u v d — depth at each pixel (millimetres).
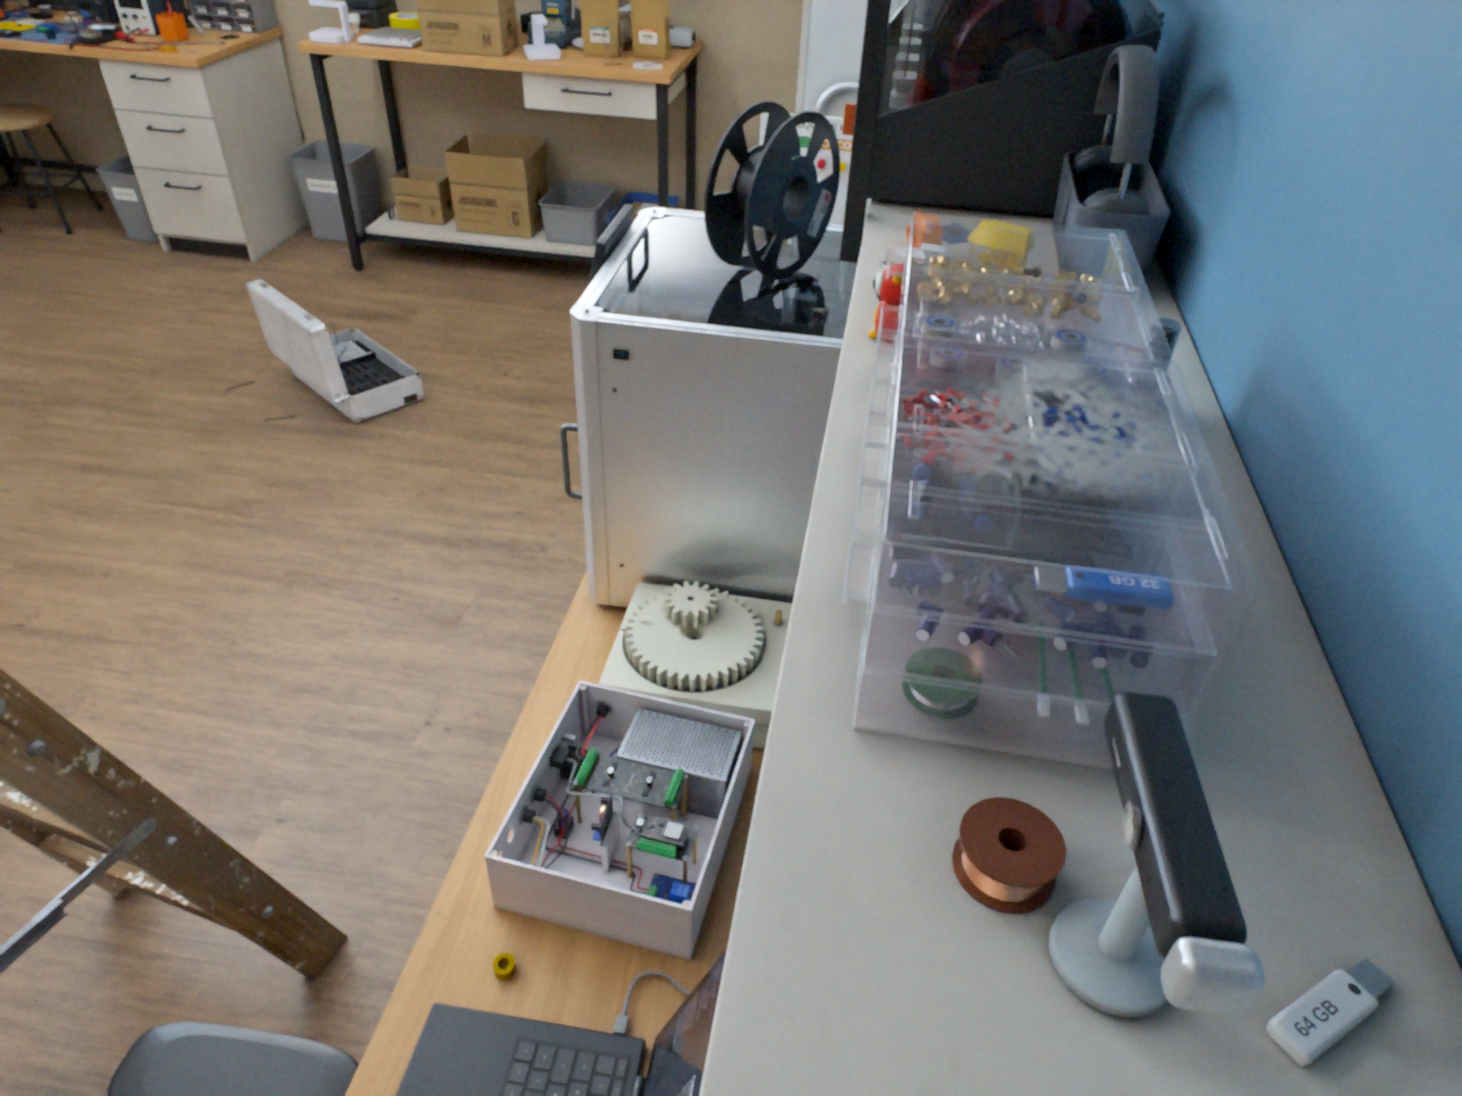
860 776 472
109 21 4167
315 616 2585
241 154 4150
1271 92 757
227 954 1860
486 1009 998
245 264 4307
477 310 4035
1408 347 514
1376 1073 373
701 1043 806
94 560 2732
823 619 559
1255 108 786
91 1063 1704
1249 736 501
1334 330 598
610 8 3622
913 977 395
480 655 2492
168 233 4300
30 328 3774
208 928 1900
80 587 2644
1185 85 994
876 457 692
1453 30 516
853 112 1067
